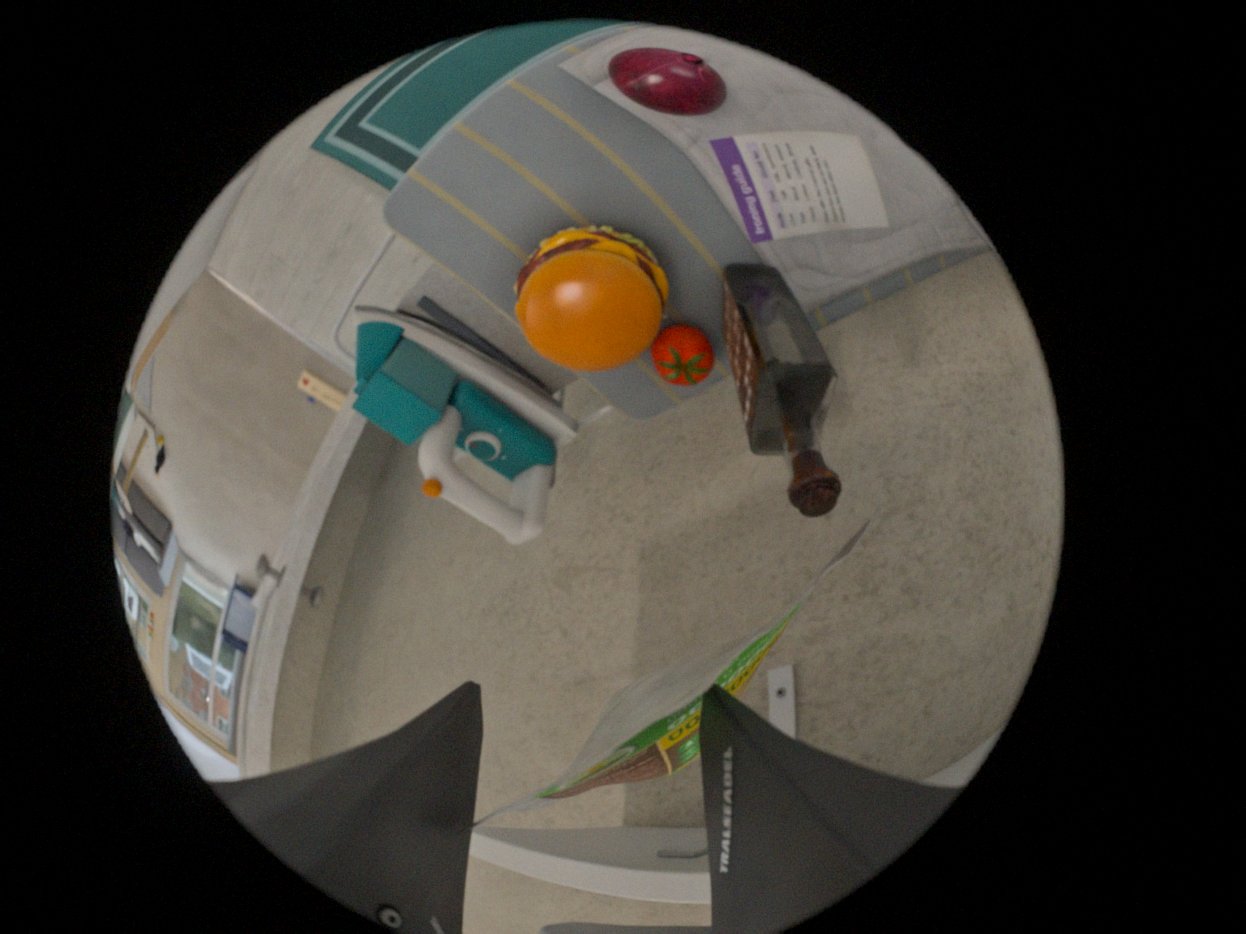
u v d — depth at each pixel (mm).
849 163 222
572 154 269
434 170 274
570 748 384
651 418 501
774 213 289
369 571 1052
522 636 516
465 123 238
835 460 341
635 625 412
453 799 59
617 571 463
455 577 700
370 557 1098
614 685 391
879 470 305
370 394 382
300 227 1001
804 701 265
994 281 226
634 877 119
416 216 311
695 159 262
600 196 300
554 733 407
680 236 325
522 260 353
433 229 324
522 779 399
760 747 53
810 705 260
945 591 221
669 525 444
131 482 2283
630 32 144
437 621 676
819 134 207
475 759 74
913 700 202
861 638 258
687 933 145
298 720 906
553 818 346
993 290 230
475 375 448
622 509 504
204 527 2815
